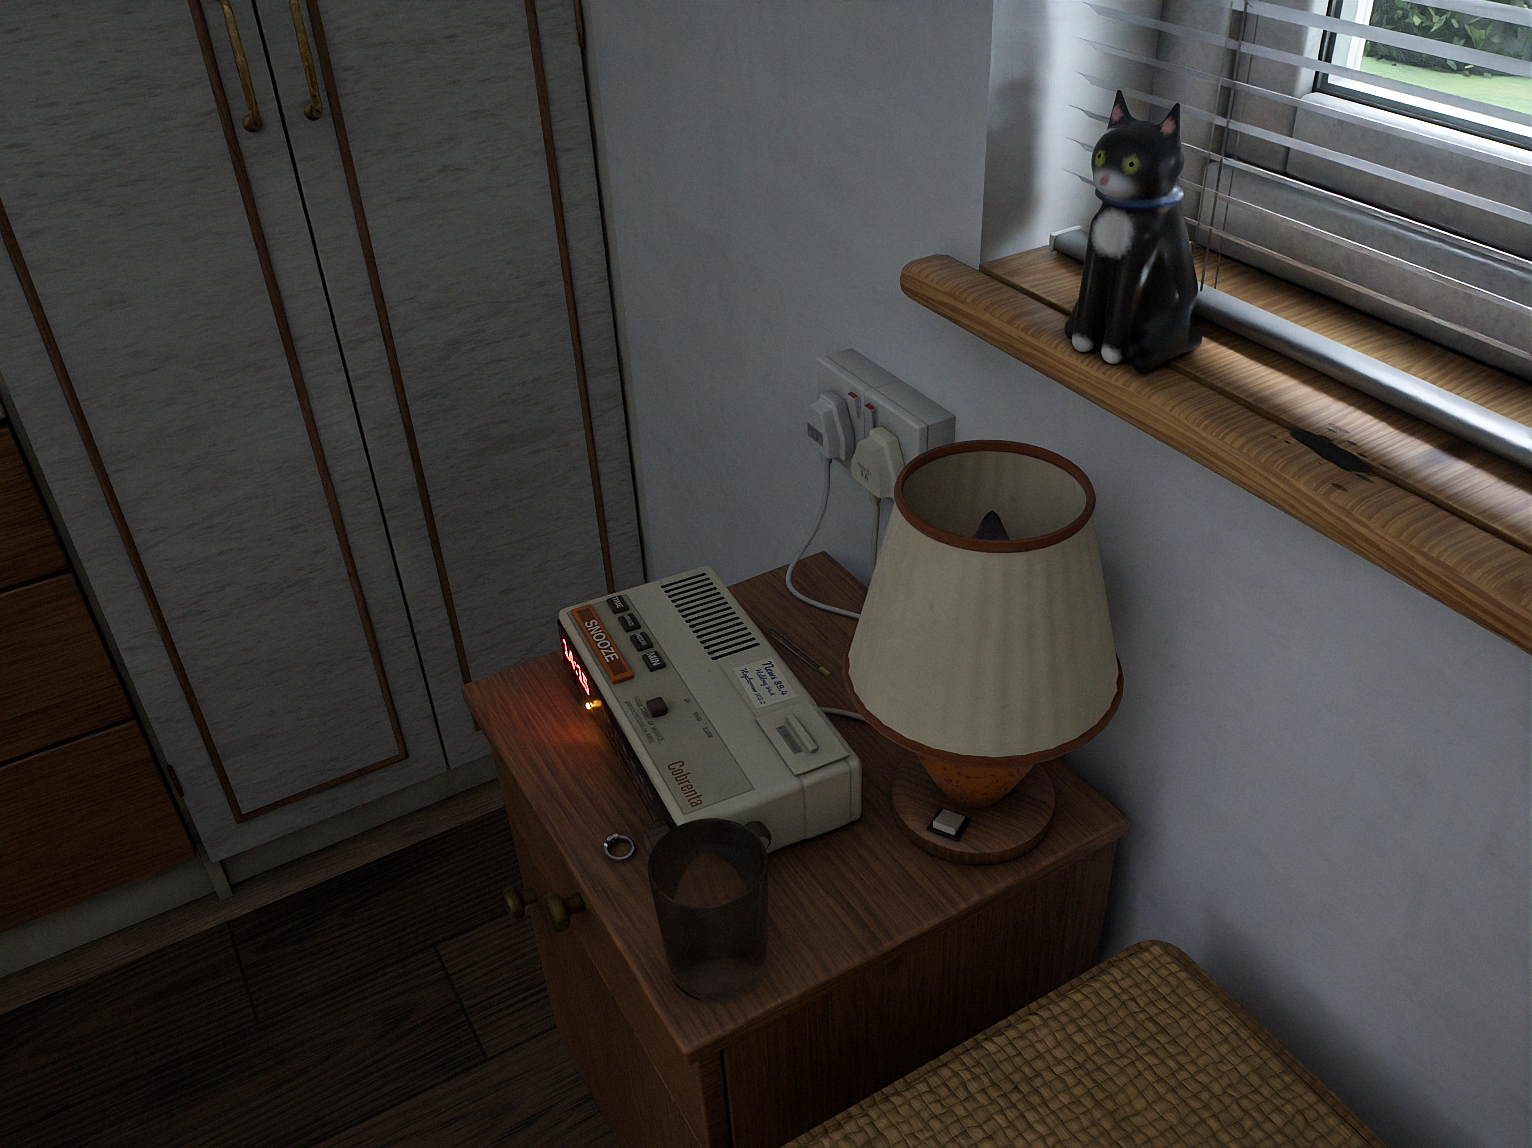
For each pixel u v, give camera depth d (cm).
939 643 75.7
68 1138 140.9
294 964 159.4
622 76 130.1
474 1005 153.4
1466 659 64.3
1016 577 72.9
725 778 86.7
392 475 148.5
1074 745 78.0
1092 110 87.1
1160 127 68.6
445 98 130.5
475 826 177.4
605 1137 138.8
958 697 76.4
